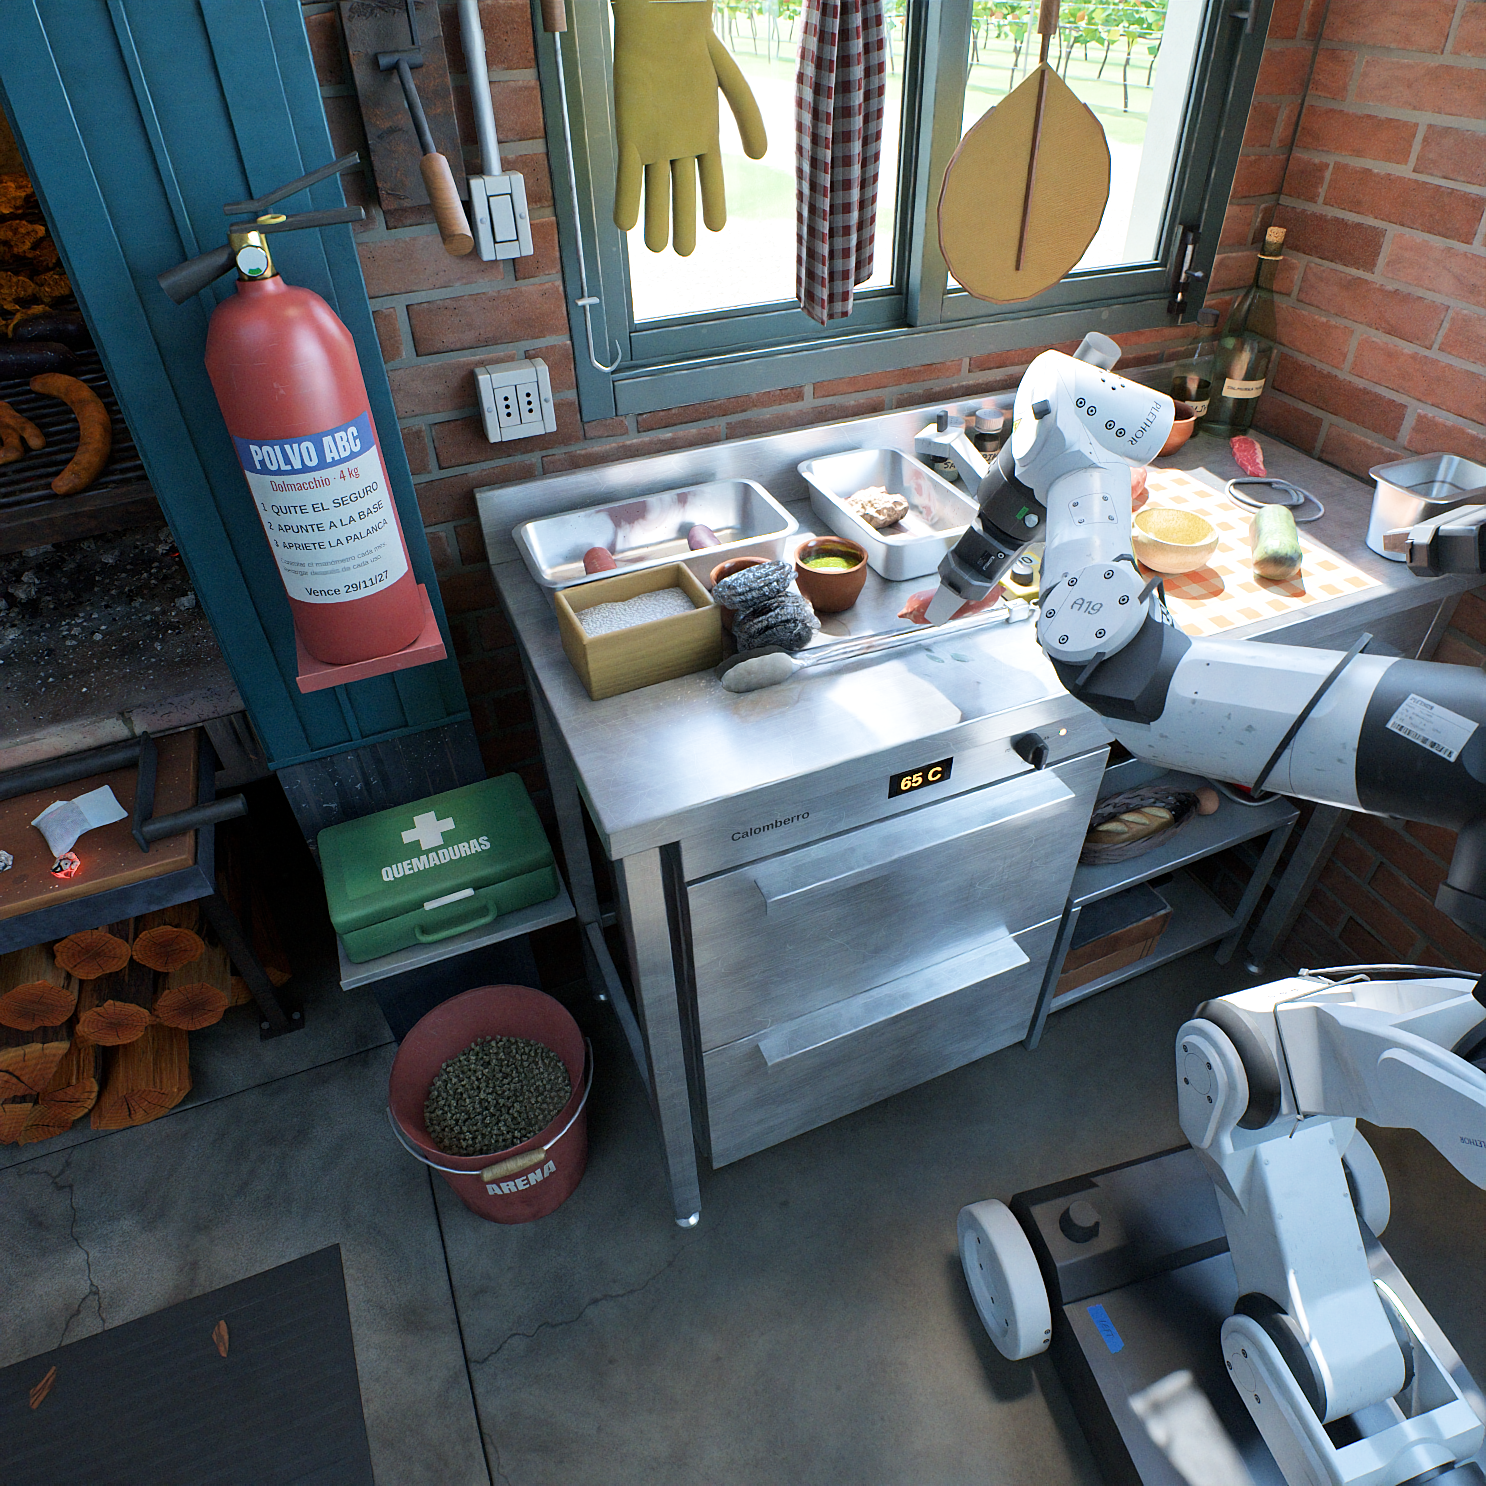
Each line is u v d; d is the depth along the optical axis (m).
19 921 1.018
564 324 1.118
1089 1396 1.160
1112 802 1.510
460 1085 1.437
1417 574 0.982
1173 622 0.653
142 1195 1.500
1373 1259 1.225
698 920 1.051
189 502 0.968
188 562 1.008
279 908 1.968
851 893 1.133
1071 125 1.111
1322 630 1.125
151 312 0.863
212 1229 1.458
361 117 0.900
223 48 0.766
